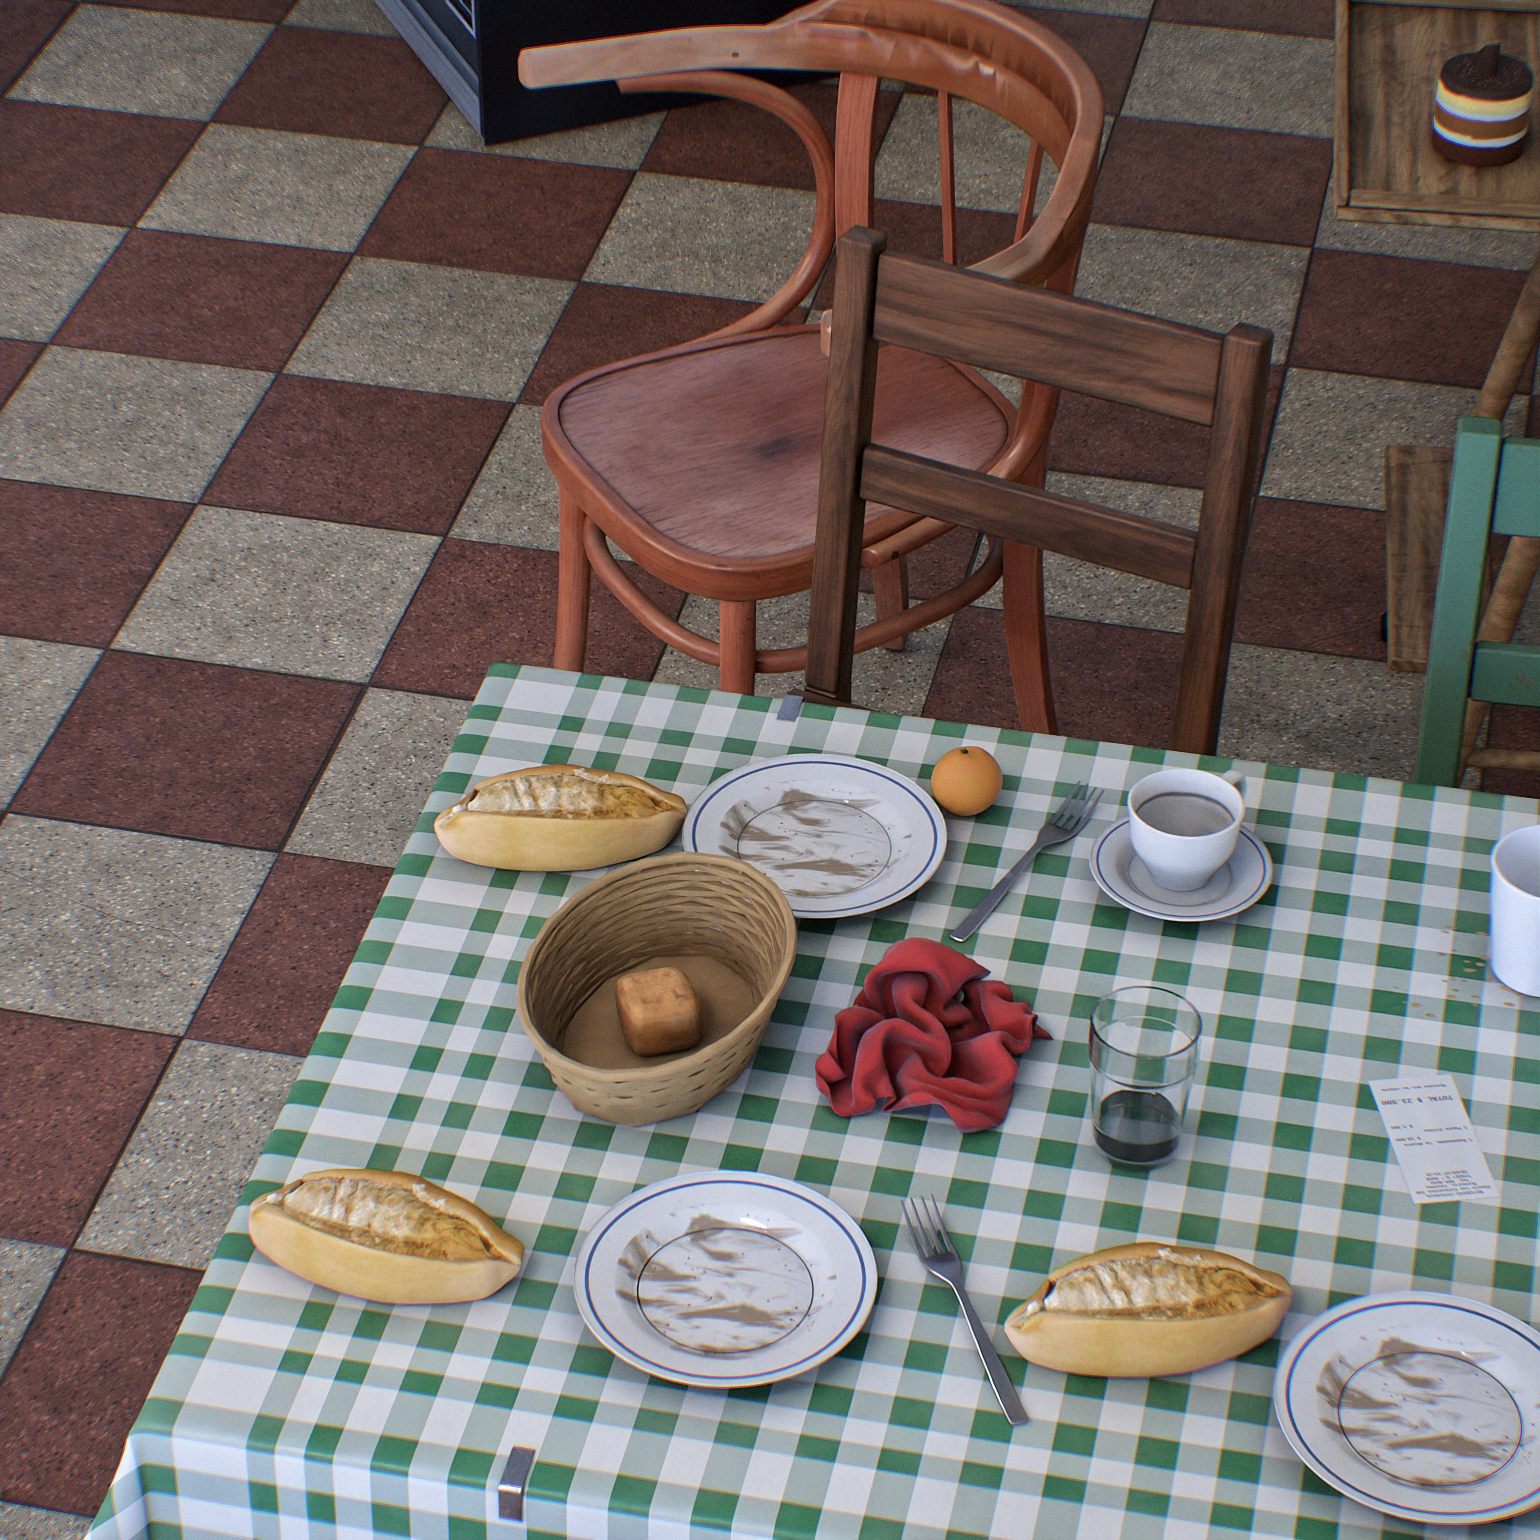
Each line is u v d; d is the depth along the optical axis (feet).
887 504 11.035
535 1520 7.633
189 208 16.716
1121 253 16.446
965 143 17.217
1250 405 10.348
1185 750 10.915
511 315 16.013
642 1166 8.331
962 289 10.616
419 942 8.924
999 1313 7.986
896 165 17.053
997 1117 8.437
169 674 13.990
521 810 9.082
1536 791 13.478
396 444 15.219
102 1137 12.037
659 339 15.865
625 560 14.591
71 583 14.447
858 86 12.733
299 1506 7.758
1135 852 9.161
